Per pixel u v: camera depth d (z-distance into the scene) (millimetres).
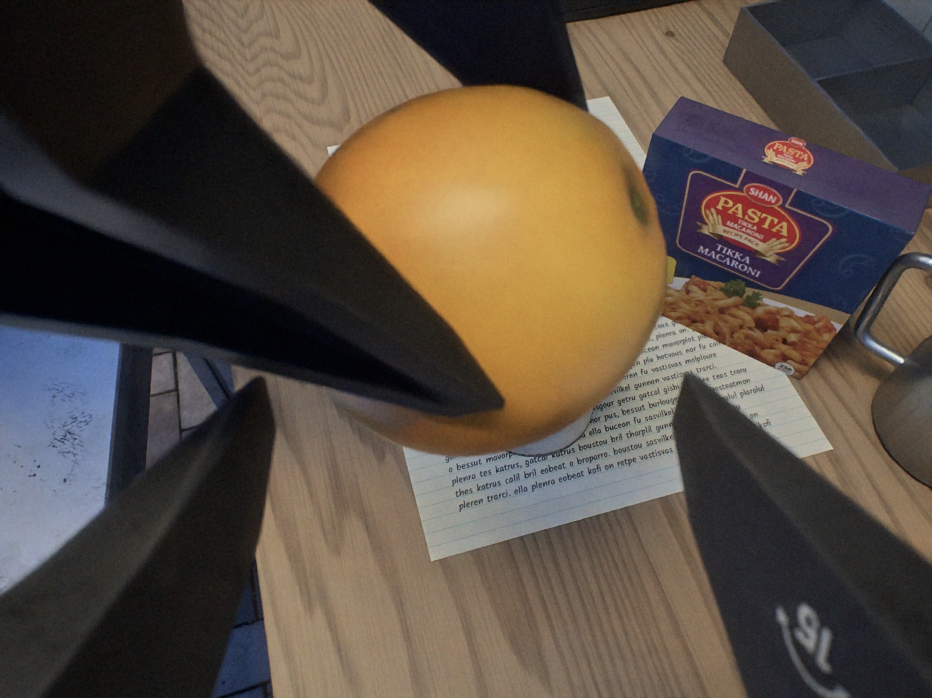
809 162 339
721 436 85
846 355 431
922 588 64
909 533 368
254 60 603
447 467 387
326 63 601
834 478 385
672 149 352
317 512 373
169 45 53
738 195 349
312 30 630
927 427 359
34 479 376
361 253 72
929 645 58
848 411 409
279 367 87
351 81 587
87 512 365
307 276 65
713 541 90
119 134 50
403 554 360
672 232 391
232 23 635
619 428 401
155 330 80
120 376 415
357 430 401
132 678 67
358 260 72
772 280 376
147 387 463
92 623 60
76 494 371
